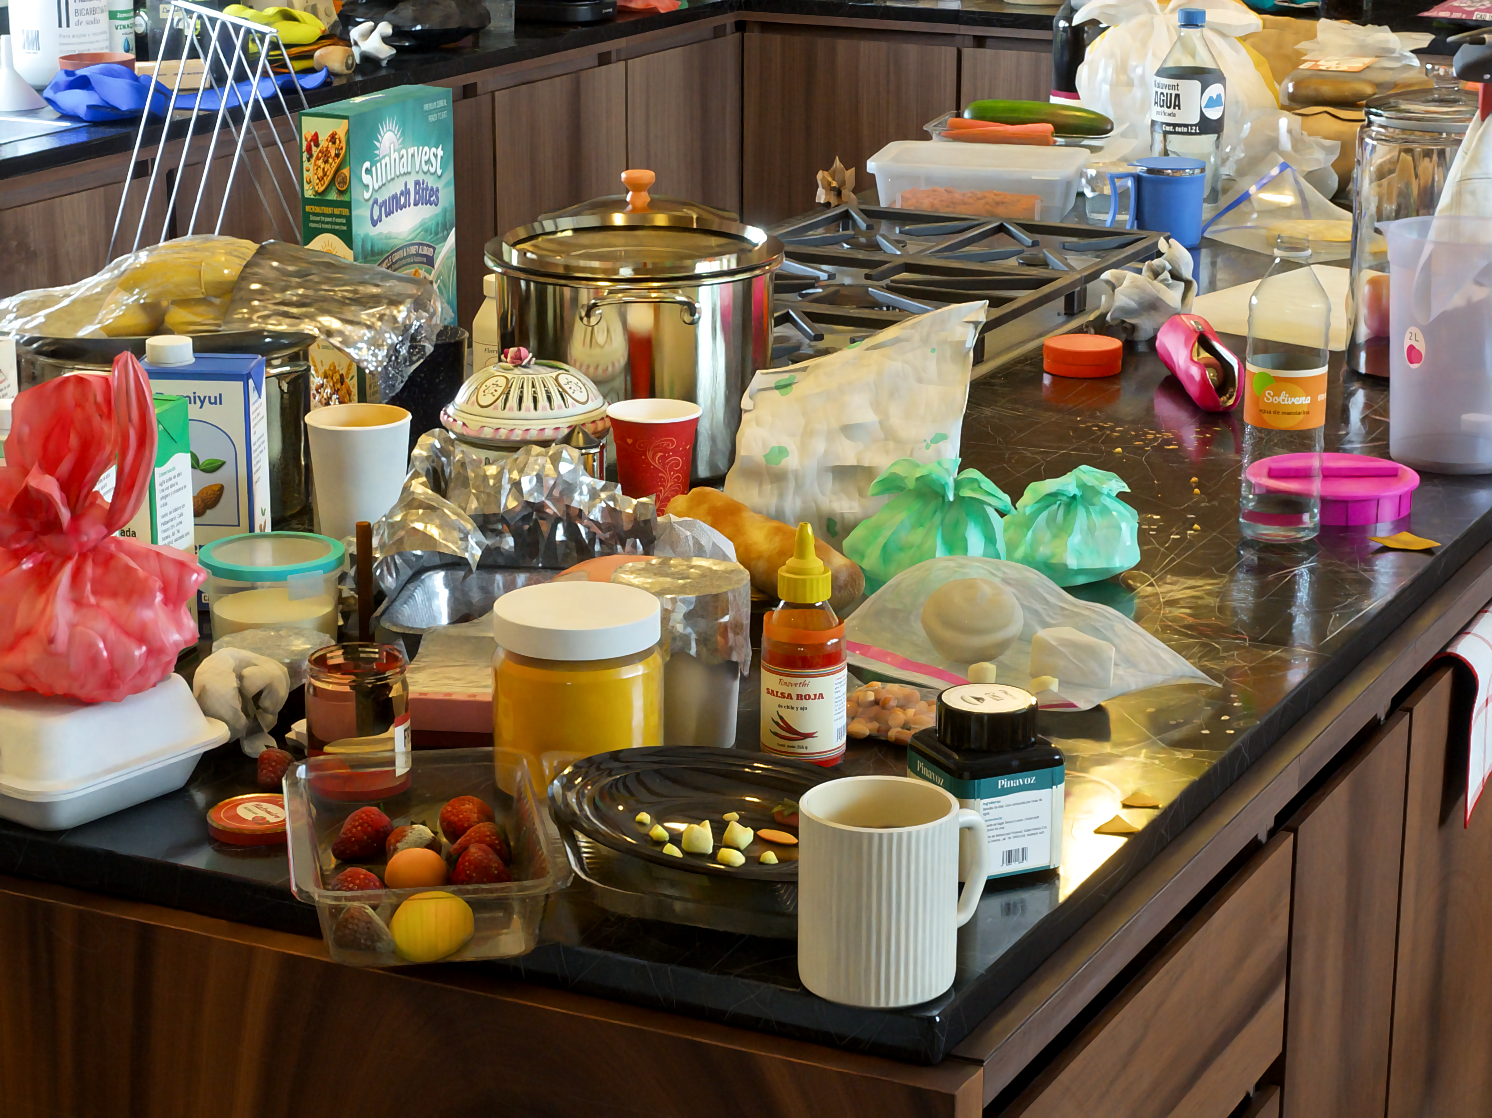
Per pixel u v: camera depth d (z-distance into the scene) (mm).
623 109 6271
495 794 2174
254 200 5223
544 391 2752
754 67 6676
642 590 2188
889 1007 1837
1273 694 2380
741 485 2729
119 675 2083
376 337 2742
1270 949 2338
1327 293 3776
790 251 3768
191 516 2448
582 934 1945
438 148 3217
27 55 5316
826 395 2728
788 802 2065
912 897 1821
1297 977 2413
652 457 2728
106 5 5357
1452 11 6099
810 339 3345
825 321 3441
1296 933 2395
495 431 2737
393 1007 1972
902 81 6537
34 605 2096
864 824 1895
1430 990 2799
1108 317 3475
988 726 2003
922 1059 1840
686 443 2738
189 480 2439
